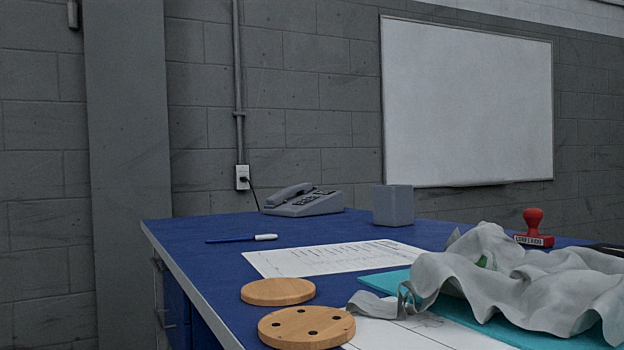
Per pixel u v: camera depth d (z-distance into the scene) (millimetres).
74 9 1729
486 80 2772
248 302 470
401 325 392
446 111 2627
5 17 1660
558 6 3093
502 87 2837
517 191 2930
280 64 2160
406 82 2491
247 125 2089
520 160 2922
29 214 1702
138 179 1737
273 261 681
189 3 1962
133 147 1727
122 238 1714
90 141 1659
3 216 1665
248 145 2093
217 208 2030
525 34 2945
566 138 3151
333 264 646
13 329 1684
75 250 1774
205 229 1093
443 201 2642
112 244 1698
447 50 2624
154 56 1757
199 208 1993
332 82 2292
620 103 3441
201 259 719
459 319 391
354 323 374
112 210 1696
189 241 911
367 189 2398
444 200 2645
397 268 611
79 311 1783
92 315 1805
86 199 1789
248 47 2086
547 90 3034
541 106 3008
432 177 2586
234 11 2023
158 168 1770
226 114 2043
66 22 1749
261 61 2116
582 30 3217
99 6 1667
